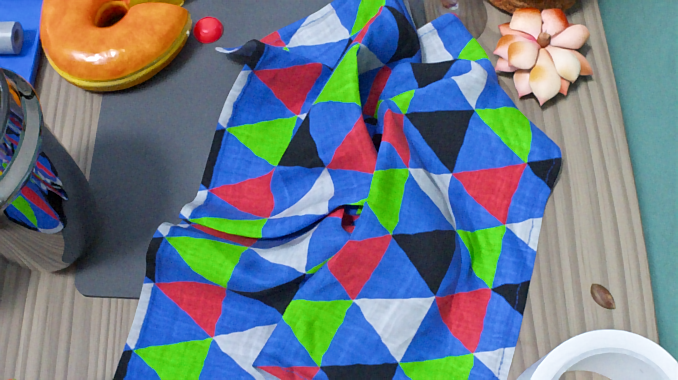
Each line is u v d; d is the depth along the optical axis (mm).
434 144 435
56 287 419
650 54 439
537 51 457
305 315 390
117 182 442
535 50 456
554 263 431
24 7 496
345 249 381
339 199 404
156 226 431
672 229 411
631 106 471
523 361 407
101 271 419
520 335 413
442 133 435
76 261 412
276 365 377
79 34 445
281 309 411
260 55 434
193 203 426
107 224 431
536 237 436
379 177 392
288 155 424
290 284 394
